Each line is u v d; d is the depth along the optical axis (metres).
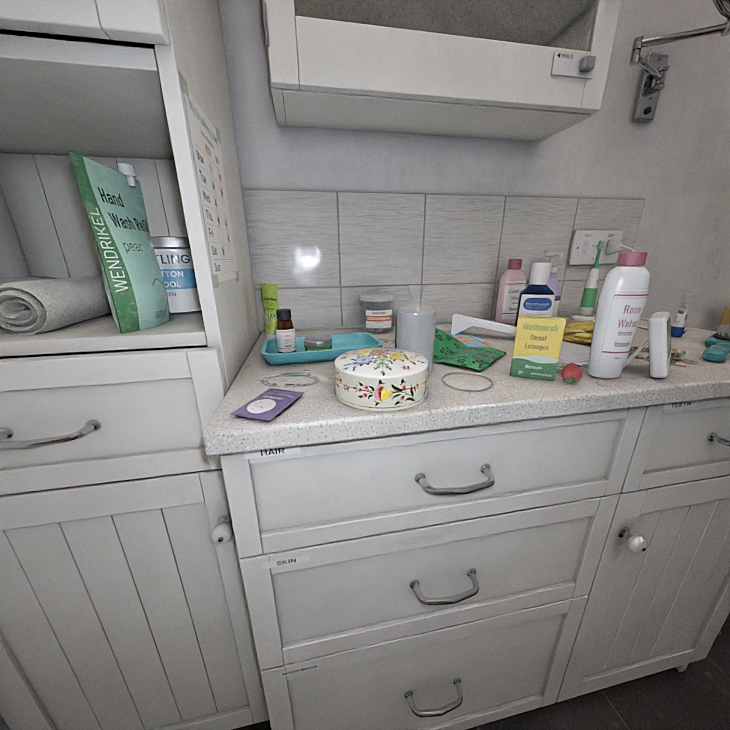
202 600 0.519
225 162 0.503
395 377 0.335
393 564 0.458
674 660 0.717
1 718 0.527
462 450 0.415
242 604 0.529
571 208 0.787
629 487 0.493
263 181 0.651
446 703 0.604
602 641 0.641
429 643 0.523
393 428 0.344
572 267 0.839
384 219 0.711
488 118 0.601
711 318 0.998
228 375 0.430
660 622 0.662
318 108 0.553
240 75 0.591
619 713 0.720
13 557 0.433
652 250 0.879
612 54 0.701
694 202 0.857
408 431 0.349
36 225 0.580
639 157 0.787
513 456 0.436
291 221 0.677
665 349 0.410
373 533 0.423
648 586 0.609
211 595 0.520
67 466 0.401
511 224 0.771
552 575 0.539
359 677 0.527
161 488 0.435
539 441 0.436
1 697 0.496
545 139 0.731
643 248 0.872
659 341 0.411
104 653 0.516
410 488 0.419
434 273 0.773
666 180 0.821
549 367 0.421
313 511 0.401
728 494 0.551
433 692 0.583
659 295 0.932
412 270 0.760
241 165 0.636
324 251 0.709
